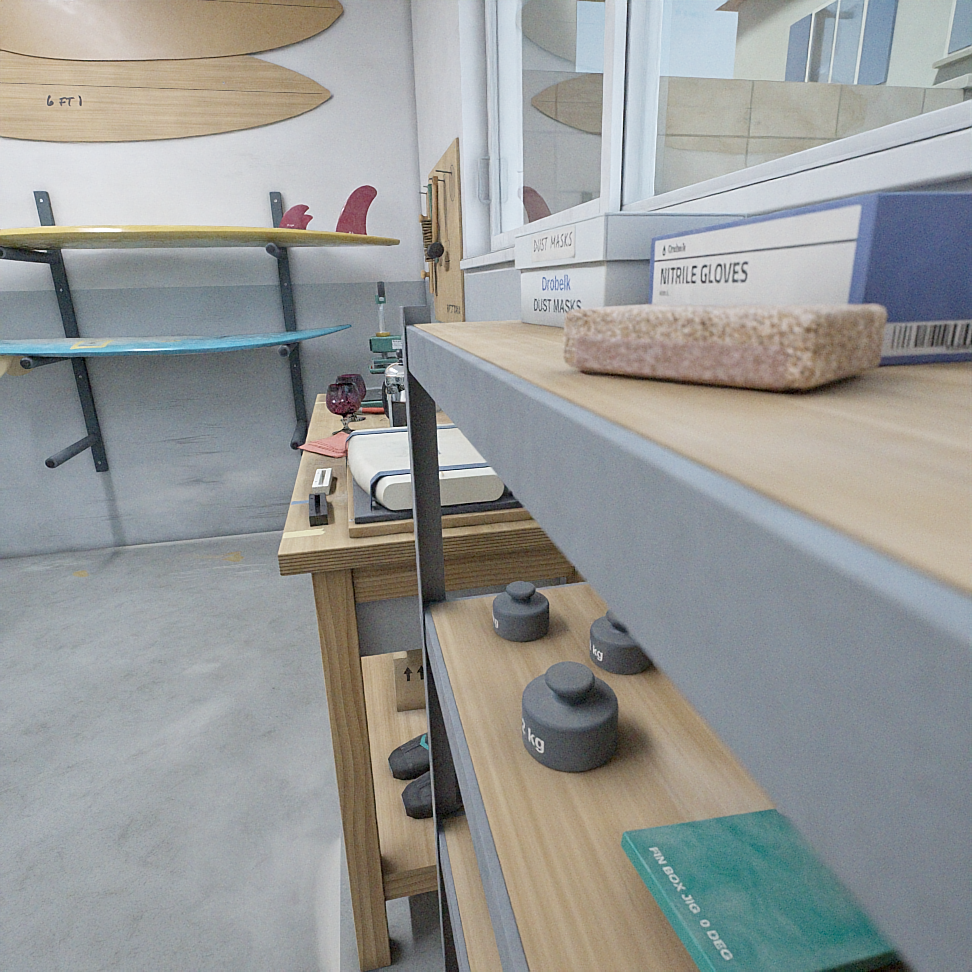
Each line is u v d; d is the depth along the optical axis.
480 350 0.392
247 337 2.732
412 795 1.296
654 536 0.143
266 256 3.047
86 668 2.213
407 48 2.923
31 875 1.422
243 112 2.845
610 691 0.562
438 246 2.367
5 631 2.476
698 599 0.127
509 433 0.270
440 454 1.076
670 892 0.380
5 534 3.154
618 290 0.497
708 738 0.566
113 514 3.240
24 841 1.512
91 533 3.243
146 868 1.432
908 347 0.271
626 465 0.155
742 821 0.449
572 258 0.533
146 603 2.671
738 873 0.402
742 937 0.358
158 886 1.387
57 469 3.119
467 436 0.372
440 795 0.929
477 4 1.914
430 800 1.279
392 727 1.550
